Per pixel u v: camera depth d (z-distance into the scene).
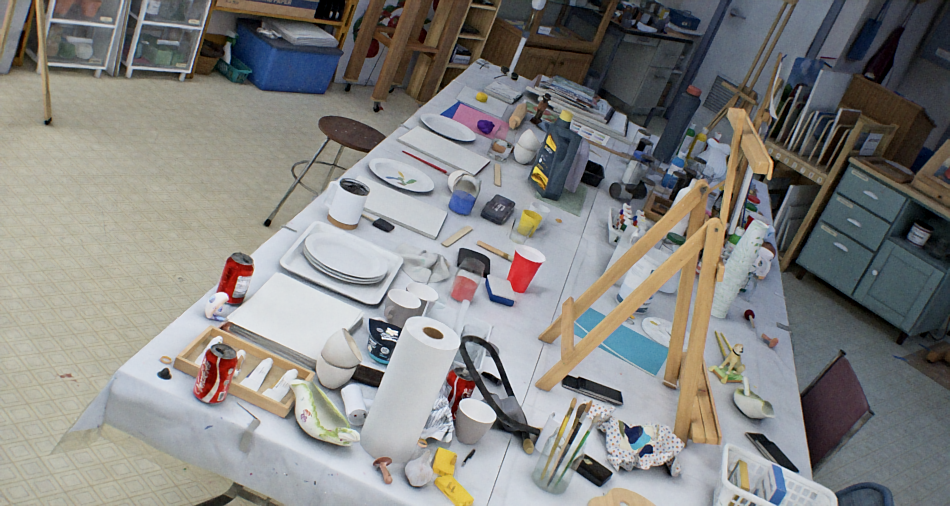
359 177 3.555
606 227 4.057
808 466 2.973
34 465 2.961
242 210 4.785
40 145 4.611
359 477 2.198
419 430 2.271
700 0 9.073
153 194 4.604
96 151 4.758
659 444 2.653
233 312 2.521
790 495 2.650
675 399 3.028
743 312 3.815
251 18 6.398
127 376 2.213
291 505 2.219
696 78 9.139
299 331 2.551
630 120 8.821
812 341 5.982
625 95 8.512
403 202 3.510
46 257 3.878
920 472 5.024
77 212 4.236
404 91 7.217
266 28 6.171
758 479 2.656
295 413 2.258
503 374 2.680
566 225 3.917
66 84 5.267
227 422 2.203
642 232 3.750
